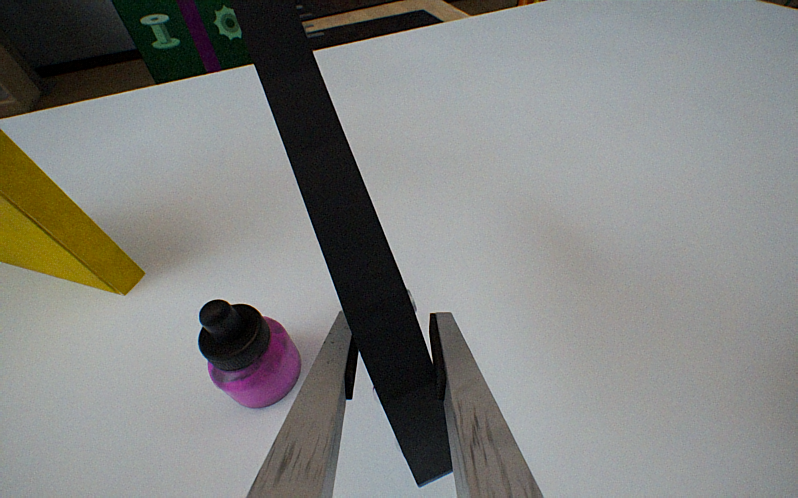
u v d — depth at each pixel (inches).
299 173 3.58
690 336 9.61
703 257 11.31
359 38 38.54
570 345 9.65
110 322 11.05
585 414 8.49
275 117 3.49
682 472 7.61
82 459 8.50
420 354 4.13
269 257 12.45
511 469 2.95
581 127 16.69
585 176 14.31
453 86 20.29
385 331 3.97
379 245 3.78
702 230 12.06
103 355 10.31
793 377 8.75
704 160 14.52
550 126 16.91
